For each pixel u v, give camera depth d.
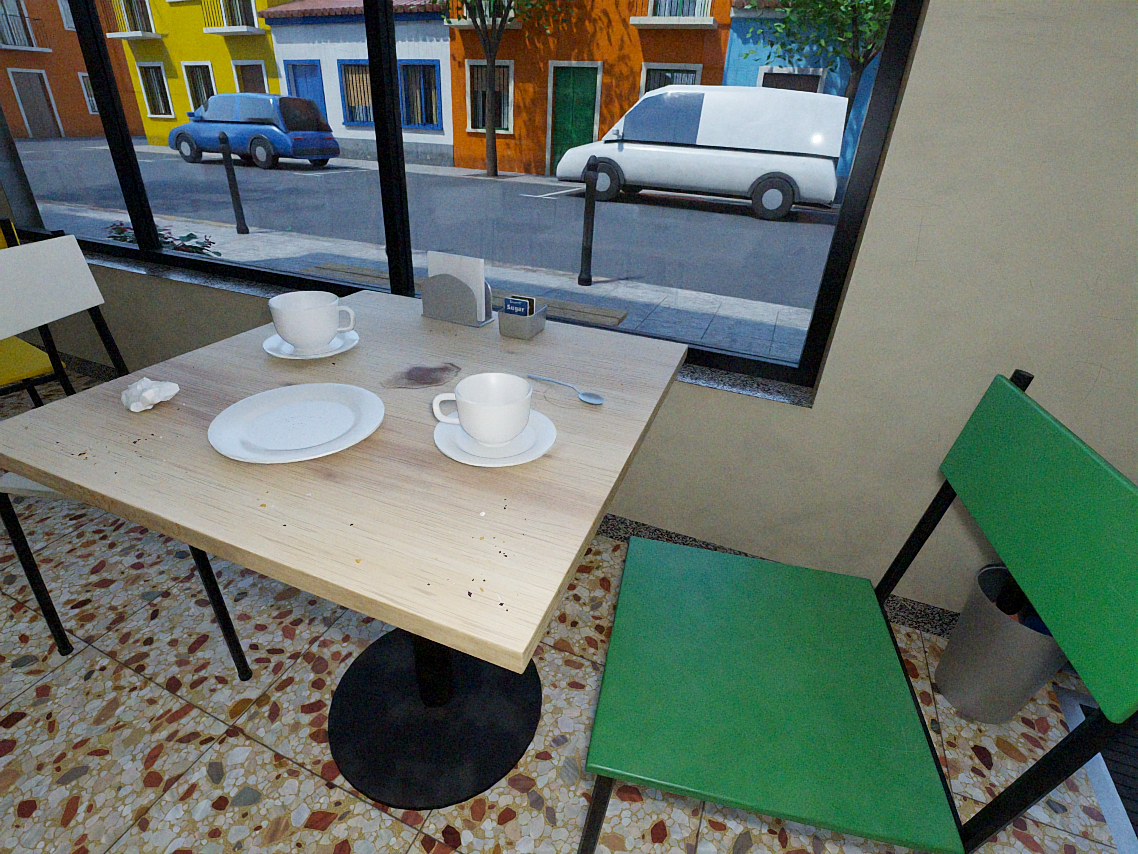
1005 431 0.627
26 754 0.968
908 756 0.607
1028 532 0.551
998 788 1.016
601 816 0.644
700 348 1.364
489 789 0.979
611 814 0.953
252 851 0.867
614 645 0.726
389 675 1.149
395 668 1.165
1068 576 0.488
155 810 0.907
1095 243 0.901
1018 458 0.594
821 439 1.238
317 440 0.599
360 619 1.299
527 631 0.398
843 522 1.307
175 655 1.178
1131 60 0.787
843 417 1.197
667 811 0.961
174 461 0.561
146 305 1.972
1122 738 1.106
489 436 0.581
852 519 1.295
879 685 0.689
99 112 1.775
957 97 0.888
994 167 0.910
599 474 0.584
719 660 0.713
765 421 1.271
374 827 0.912
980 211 0.945
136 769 0.963
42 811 0.889
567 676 1.196
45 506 1.583
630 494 1.512
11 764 0.950
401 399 0.713
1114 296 0.922
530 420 0.657
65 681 1.103
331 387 0.700
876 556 1.313
